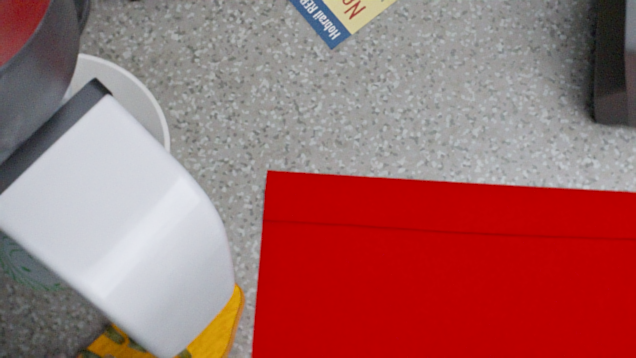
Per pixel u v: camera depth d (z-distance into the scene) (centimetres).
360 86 79.7
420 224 76.6
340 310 75.6
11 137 38.7
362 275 76.2
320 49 80.4
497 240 76.8
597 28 76.1
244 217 77.5
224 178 78.1
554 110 79.1
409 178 78.0
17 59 35.4
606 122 77.9
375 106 79.3
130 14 81.1
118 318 40.9
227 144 78.7
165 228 41.4
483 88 79.5
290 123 79.1
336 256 76.6
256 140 78.8
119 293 40.6
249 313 75.8
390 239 76.9
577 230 76.4
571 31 80.5
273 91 79.6
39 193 41.4
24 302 76.1
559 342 74.9
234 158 78.5
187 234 41.7
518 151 78.4
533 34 80.5
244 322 75.7
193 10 81.2
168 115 79.3
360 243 76.8
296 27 80.8
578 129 78.8
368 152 78.5
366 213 76.9
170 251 41.4
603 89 74.2
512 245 76.7
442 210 77.0
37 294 76.2
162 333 43.2
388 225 76.5
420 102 79.3
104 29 80.9
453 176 78.0
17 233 40.8
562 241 76.7
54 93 39.2
